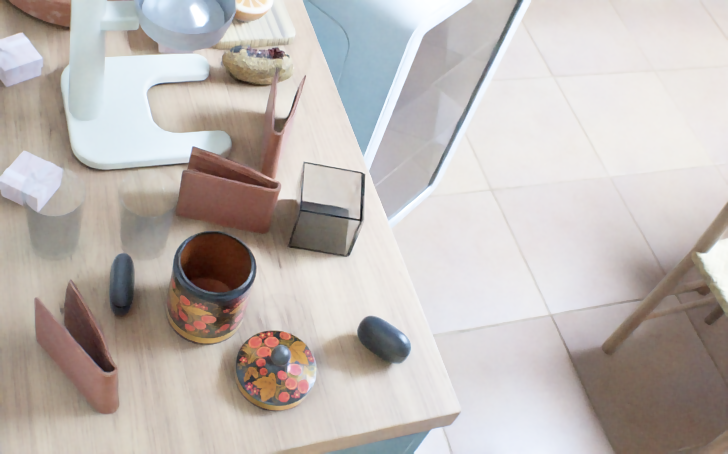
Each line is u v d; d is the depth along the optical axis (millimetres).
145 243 1095
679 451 2183
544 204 2556
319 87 1325
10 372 960
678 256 2564
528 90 2830
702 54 3172
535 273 2399
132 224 1107
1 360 965
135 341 1016
